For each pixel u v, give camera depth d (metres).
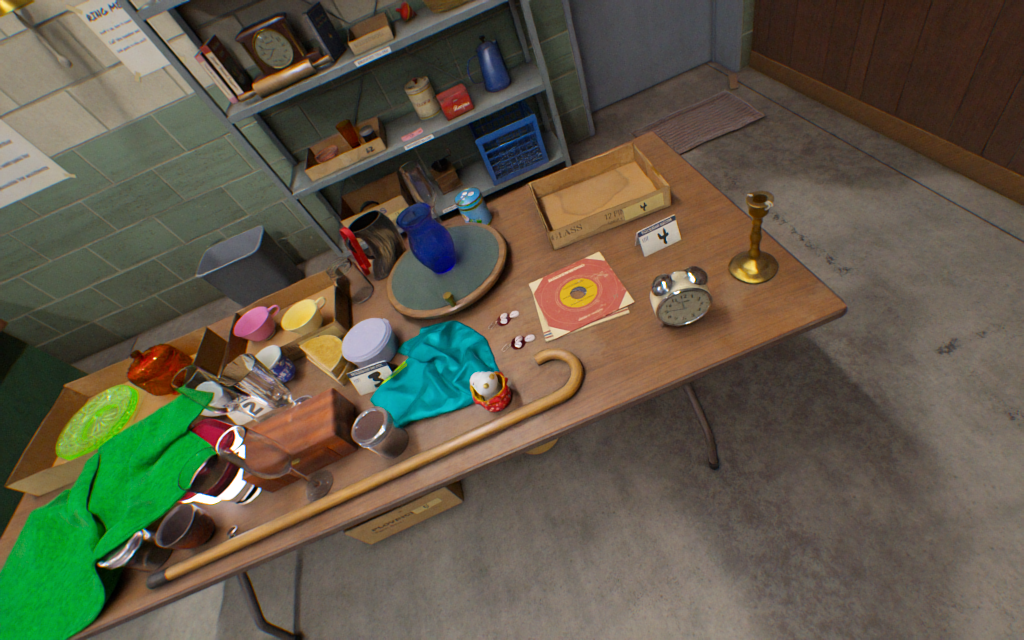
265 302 1.218
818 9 2.127
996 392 1.283
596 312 0.916
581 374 0.821
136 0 1.808
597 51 2.698
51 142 2.046
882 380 1.392
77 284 2.521
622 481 1.426
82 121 2.025
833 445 1.318
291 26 1.916
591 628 1.208
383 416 0.803
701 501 1.325
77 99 1.970
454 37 2.214
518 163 2.393
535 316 0.965
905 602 1.064
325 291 1.242
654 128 2.628
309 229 2.686
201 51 1.876
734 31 2.618
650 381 0.790
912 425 1.292
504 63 2.215
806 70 2.353
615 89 2.892
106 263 2.487
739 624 1.126
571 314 0.931
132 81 1.979
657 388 0.779
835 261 1.711
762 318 0.805
